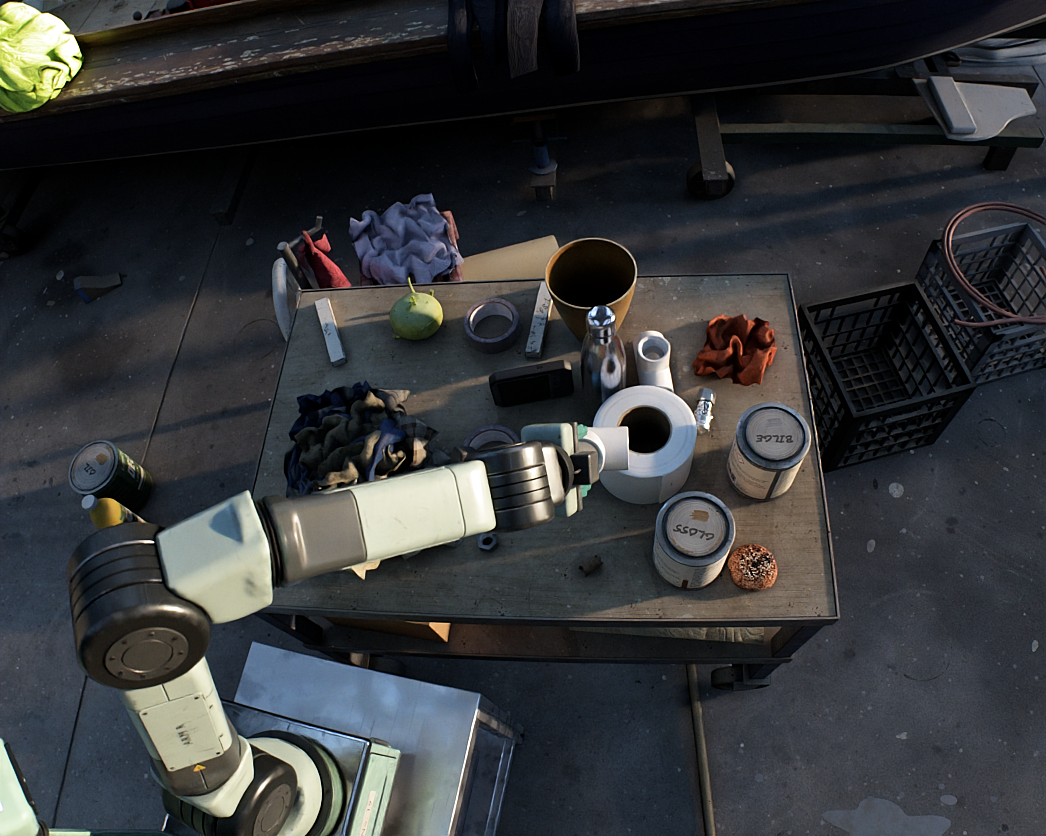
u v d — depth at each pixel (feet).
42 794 5.677
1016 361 6.132
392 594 3.669
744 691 5.424
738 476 3.551
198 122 6.063
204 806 2.138
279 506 1.757
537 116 6.981
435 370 4.300
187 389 7.639
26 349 8.359
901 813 4.782
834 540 5.894
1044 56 8.405
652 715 5.443
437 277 5.210
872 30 5.355
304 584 3.758
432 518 1.935
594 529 3.692
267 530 1.726
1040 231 7.125
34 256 9.227
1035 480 5.837
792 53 5.553
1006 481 5.881
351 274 8.089
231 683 6.005
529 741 5.477
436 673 5.838
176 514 6.902
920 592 5.561
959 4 5.236
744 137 7.681
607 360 3.459
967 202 7.445
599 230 7.898
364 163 9.003
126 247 8.958
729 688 5.387
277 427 4.262
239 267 8.422
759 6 4.946
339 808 2.836
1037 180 7.480
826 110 8.420
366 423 3.852
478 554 3.713
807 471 3.673
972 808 4.702
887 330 6.464
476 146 8.857
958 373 5.461
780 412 3.405
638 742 5.358
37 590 6.693
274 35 5.471
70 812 5.576
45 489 7.278
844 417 5.495
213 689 1.934
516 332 4.262
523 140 7.400
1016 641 5.226
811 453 3.717
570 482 2.359
